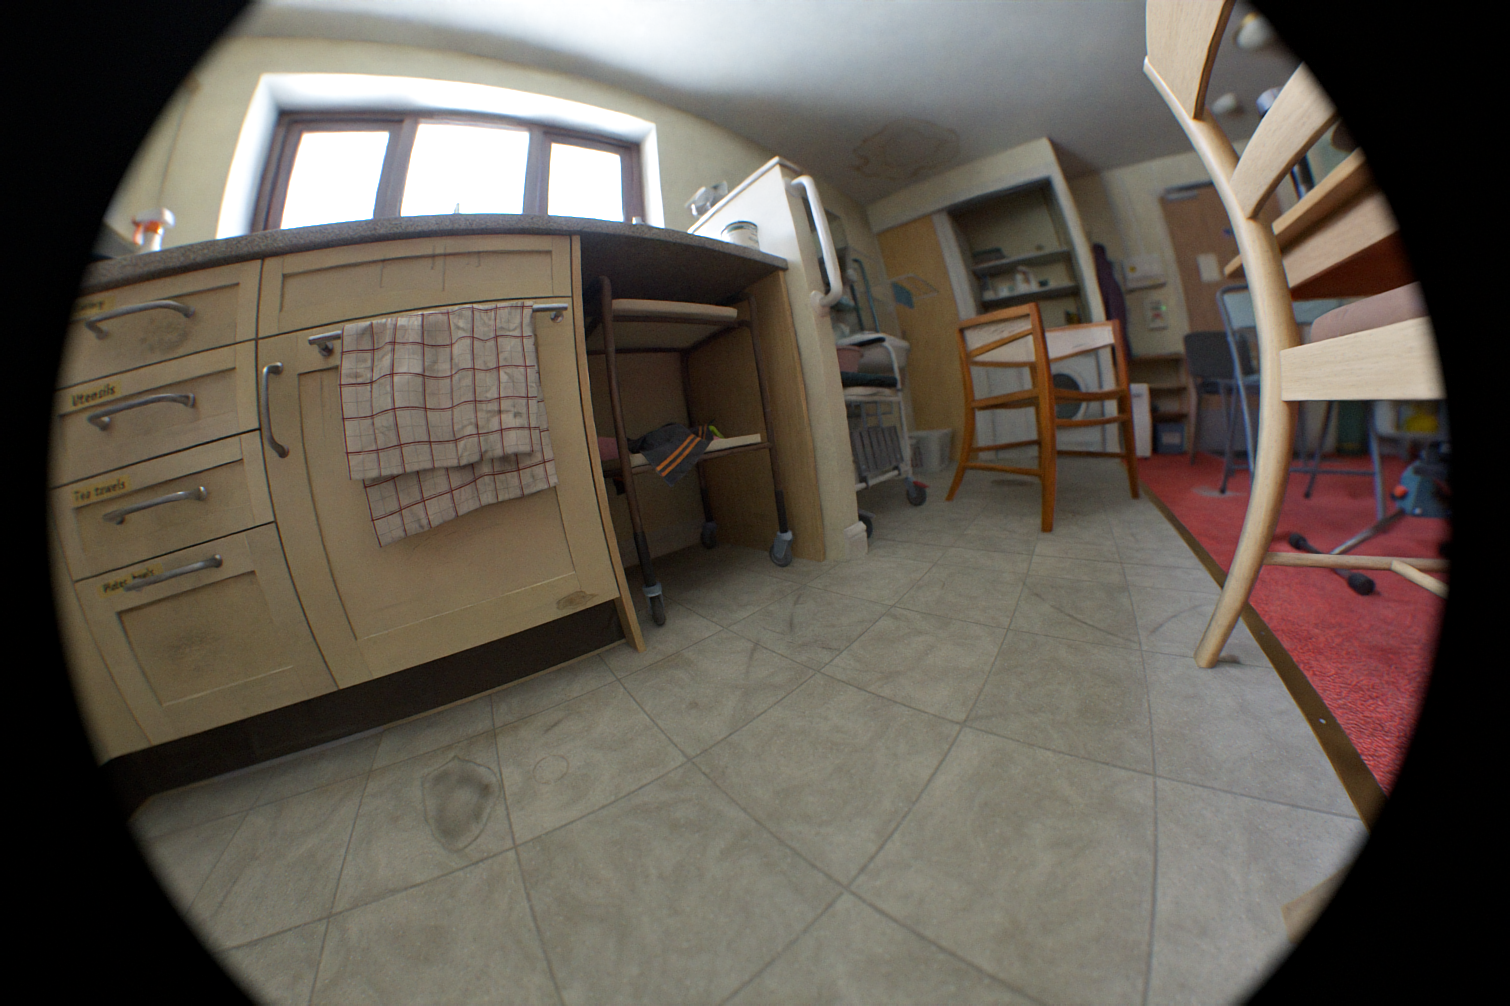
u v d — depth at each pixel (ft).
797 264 2.768
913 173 5.980
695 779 1.119
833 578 2.899
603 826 0.874
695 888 0.652
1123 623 1.229
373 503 1.059
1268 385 0.421
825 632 2.112
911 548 3.205
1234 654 0.625
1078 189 4.656
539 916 0.490
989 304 7.666
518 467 1.543
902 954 0.376
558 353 1.737
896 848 0.693
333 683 0.878
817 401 3.037
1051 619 1.549
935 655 1.623
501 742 1.256
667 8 1.870
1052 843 0.499
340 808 0.580
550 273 1.649
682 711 1.554
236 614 0.556
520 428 1.479
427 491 1.227
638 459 2.378
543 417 1.653
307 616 0.830
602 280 2.006
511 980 0.286
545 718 1.480
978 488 5.023
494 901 0.495
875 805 0.877
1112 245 4.650
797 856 0.741
